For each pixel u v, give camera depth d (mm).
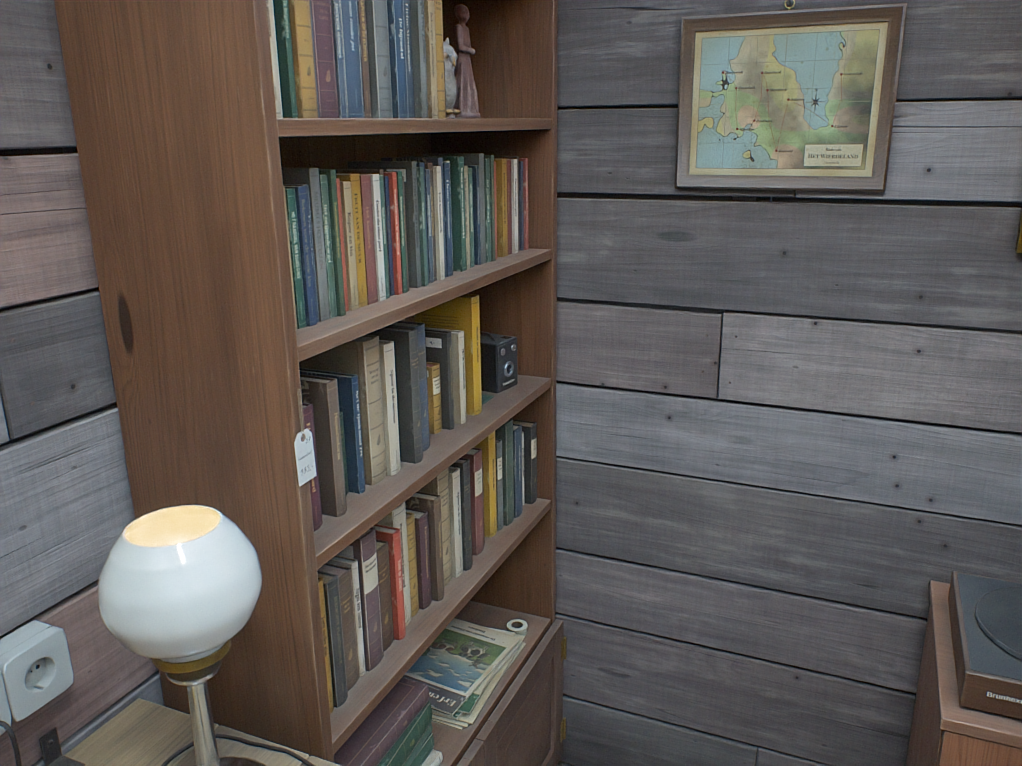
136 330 1067
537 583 1994
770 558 1805
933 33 1431
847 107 1506
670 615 1941
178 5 909
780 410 1713
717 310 1764
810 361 1661
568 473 1945
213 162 948
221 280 990
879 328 1594
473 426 1545
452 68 1495
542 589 1993
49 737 1074
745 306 1684
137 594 841
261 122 907
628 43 1634
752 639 1875
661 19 1598
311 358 1276
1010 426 1550
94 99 992
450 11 1699
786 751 1918
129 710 1180
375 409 1275
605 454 1896
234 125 923
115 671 1170
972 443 1584
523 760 1855
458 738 1620
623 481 1895
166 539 980
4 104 939
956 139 1461
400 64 1216
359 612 1282
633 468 1889
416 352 1337
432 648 1852
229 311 998
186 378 1055
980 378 1548
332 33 1088
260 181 929
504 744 1741
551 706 2022
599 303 1864
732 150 1604
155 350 1063
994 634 1357
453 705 1670
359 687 1285
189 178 967
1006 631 1365
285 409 1004
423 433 1422
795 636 1832
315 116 1053
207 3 894
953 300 1532
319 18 1057
